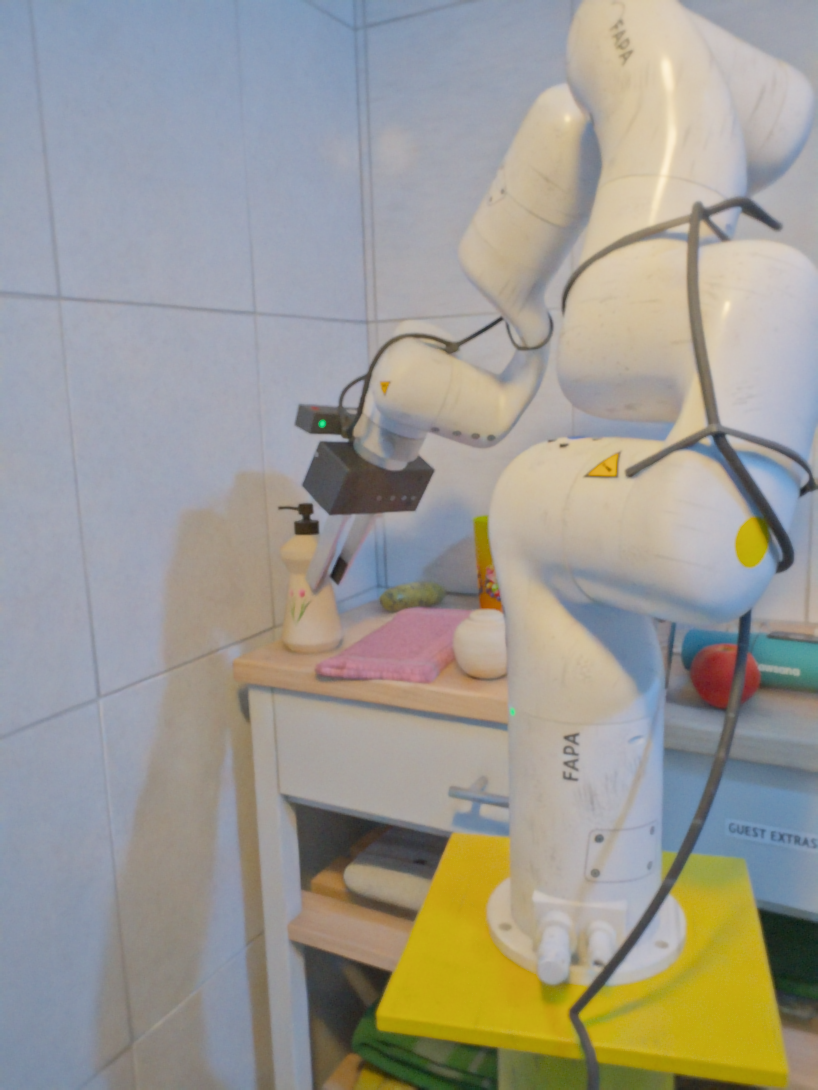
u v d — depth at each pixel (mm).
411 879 1134
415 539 1391
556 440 549
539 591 536
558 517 502
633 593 473
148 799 1024
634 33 527
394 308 1342
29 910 891
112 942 989
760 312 444
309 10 1201
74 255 894
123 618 976
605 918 542
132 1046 1027
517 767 563
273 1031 1170
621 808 537
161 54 978
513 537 536
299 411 1000
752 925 594
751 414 445
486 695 926
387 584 1429
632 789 538
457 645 966
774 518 448
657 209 515
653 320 478
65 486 900
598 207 544
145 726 1014
